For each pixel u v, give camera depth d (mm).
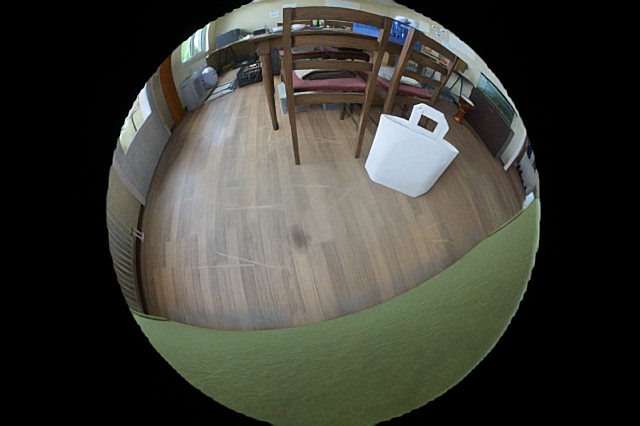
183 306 570
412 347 142
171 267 658
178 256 696
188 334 277
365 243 794
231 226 802
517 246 153
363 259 761
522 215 267
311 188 913
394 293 688
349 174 963
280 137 1087
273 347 282
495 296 105
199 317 565
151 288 548
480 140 1434
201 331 367
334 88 623
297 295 681
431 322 190
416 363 98
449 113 1582
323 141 1075
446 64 1106
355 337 272
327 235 806
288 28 277
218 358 170
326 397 81
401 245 792
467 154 1193
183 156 1037
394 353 148
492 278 167
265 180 928
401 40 536
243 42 1972
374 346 198
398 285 705
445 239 807
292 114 688
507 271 126
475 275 261
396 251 779
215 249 743
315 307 660
